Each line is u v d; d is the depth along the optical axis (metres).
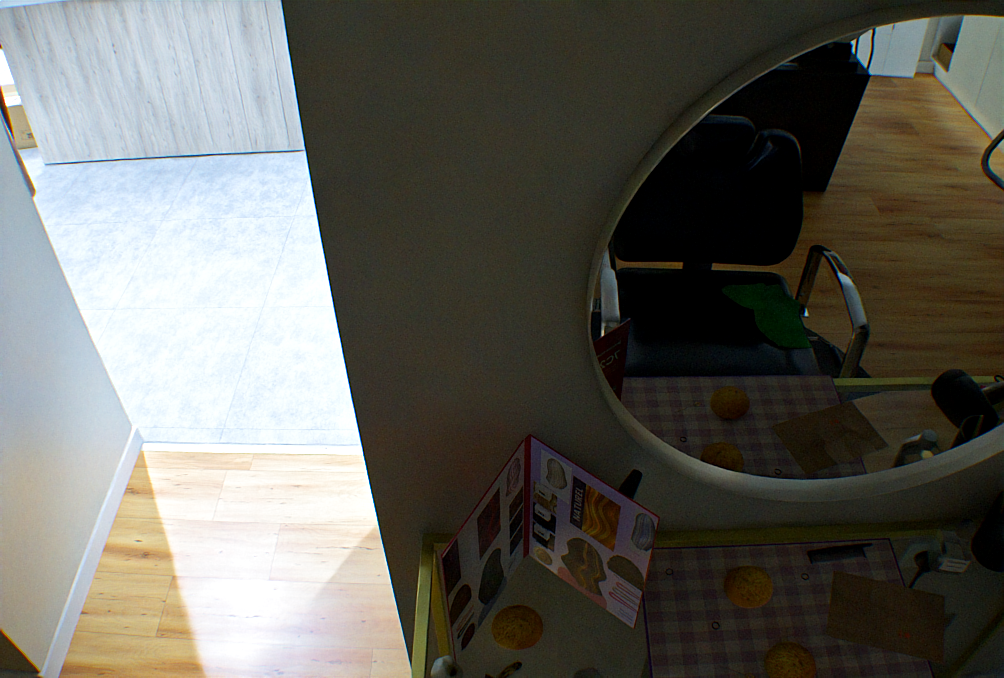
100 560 2.212
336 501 2.377
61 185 3.742
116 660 1.985
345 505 2.367
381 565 2.217
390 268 1.009
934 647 1.163
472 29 0.803
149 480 2.429
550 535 1.235
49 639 1.931
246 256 3.265
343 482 2.429
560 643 1.666
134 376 2.765
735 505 1.337
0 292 1.778
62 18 3.369
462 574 1.072
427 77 0.839
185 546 2.255
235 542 2.268
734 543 1.340
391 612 2.109
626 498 1.043
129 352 2.856
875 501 1.337
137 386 2.729
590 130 0.880
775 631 1.202
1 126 1.756
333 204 0.946
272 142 3.836
